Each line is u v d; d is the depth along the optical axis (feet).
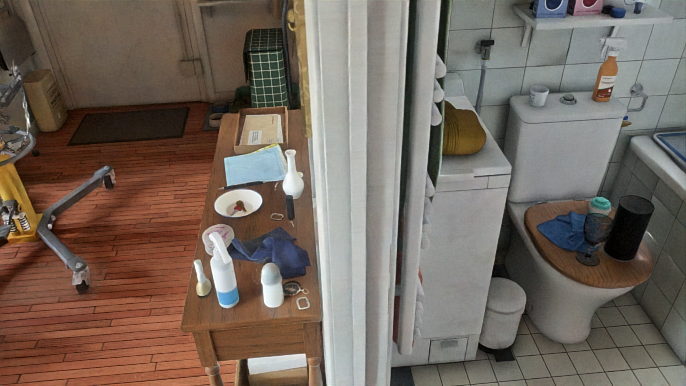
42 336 7.057
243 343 4.003
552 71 6.587
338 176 2.603
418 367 6.544
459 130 4.933
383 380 3.574
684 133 7.145
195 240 8.591
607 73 6.221
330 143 2.493
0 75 10.457
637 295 7.312
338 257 2.906
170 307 7.429
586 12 5.671
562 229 6.279
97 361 6.714
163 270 8.037
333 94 2.352
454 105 5.914
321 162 2.579
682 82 6.841
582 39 6.382
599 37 6.387
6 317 7.341
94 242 8.602
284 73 9.686
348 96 2.364
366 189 2.663
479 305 5.941
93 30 11.551
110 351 6.836
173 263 8.159
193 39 11.853
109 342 6.955
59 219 9.116
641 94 6.701
